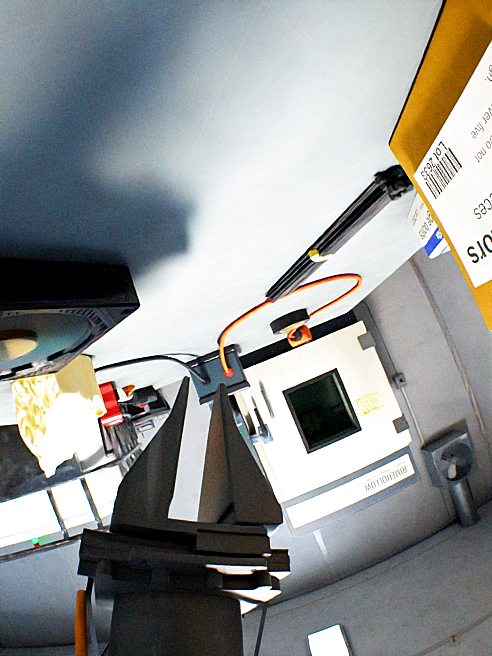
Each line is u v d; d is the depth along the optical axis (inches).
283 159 5.90
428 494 115.98
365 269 18.04
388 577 99.67
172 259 8.17
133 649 3.63
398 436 75.36
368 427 76.18
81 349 8.60
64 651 102.68
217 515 5.60
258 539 4.72
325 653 72.80
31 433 11.91
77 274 6.33
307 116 4.93
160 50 3.01
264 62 3.64
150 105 3.70
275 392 78.77
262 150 5.43
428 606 75.98
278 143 5.39
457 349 123.73
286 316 21.66
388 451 74.83
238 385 24.40
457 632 60.47
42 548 40.65
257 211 7.49
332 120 5.21
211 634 3.97
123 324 11.29
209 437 7.14
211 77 3.62
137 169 4.74
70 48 2.56
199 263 9.04
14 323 6.07
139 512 4.47
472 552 89.41
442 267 115.36
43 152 3.65
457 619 65.04
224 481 5.62
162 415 121.88
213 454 6.60
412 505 115.60
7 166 3.55
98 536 4.23
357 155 6.57
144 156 4.54
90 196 4.85
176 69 3.33
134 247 6.90
